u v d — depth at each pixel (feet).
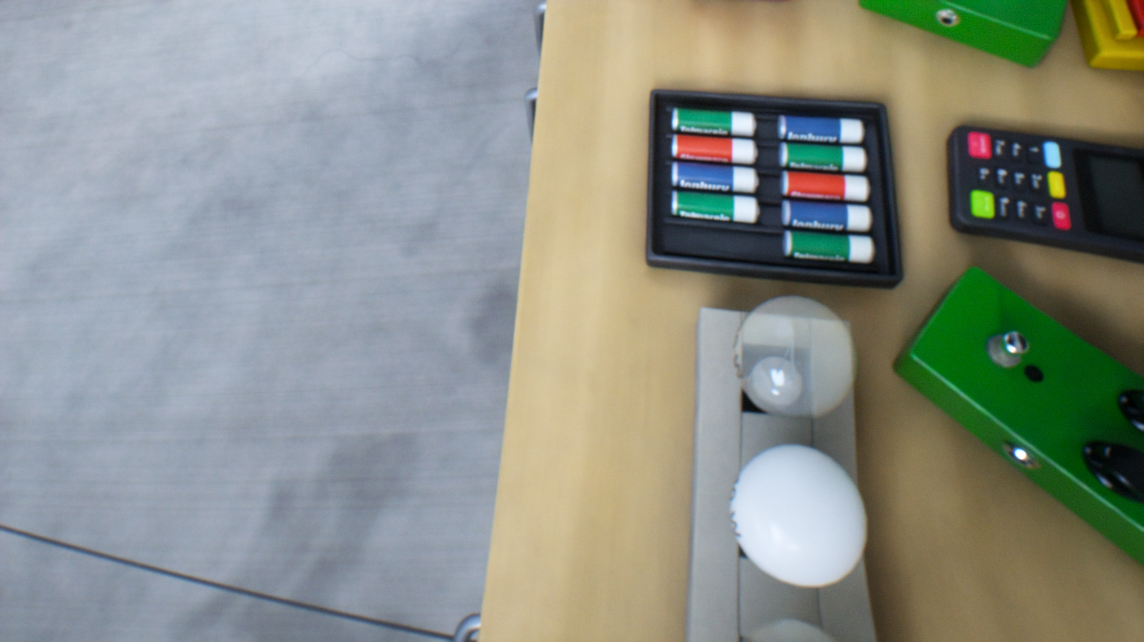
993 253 1.651
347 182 5.256
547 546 1.541
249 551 4.255
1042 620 1.371
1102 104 1.762
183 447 4.598
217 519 4.367
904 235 1.708
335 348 4.734
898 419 1.532
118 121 5.829
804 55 1.966
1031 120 1.775
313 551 4.203
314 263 5.020
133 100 5.899
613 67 2.043
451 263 4.864
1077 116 1.759
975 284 1.524
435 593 4.001
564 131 1.979
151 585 4.242
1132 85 1.772
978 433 1.476
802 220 1.719
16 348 5.084
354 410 4.539
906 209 1.735
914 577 1.407
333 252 5.033
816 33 1.989
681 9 2.092
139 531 4.399
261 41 5.960
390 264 4.928
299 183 5.315
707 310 1.614
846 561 1.184
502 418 4.379
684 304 1.727
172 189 5.466
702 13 2.076
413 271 4.881
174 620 4.134
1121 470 1.314
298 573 4.159
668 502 1.541
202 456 4.555
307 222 5.166
